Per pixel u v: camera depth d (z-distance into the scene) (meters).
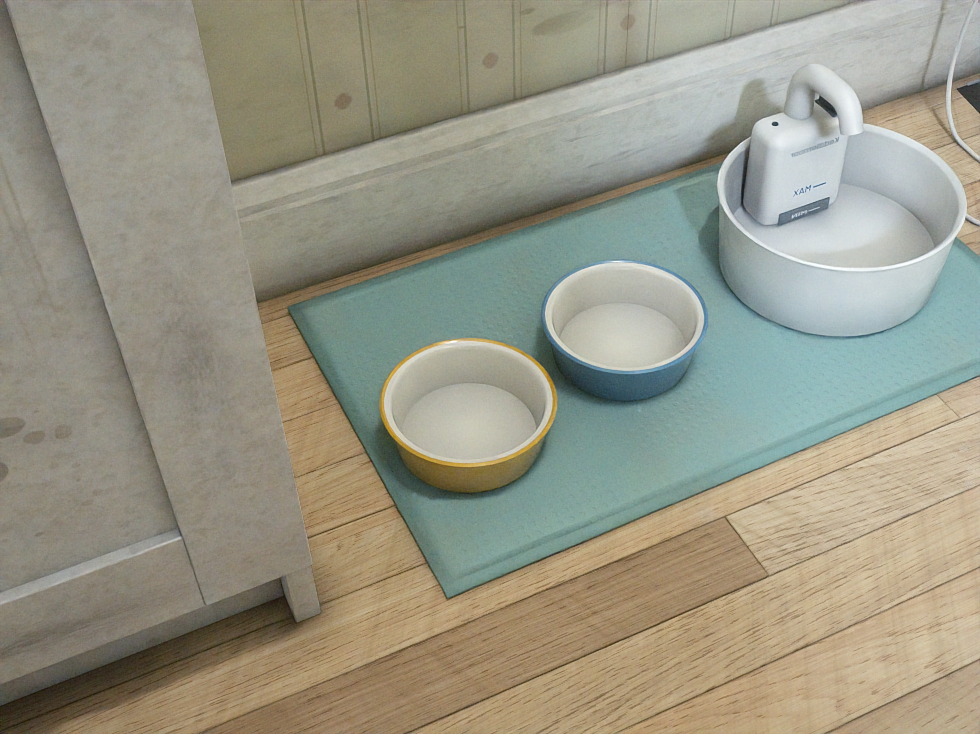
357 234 1.089
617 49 1.099
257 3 0.924
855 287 0.989
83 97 0.524
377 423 0.984
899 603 0.864
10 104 0.521
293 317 1.071
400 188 1.077
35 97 0.524
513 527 0.910
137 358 0.626
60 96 0.520
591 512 0.917
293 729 0.807
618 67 1.113
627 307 1.058
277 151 1.016
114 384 0.641
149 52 0.524
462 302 1.080
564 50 1.075
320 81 0.990
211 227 0.595
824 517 0.914
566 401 0.998
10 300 0.582
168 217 0.581
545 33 1.054
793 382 1.004
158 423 0.661
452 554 0.895
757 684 0.822
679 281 1.027
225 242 0.604
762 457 0.950
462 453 0.948
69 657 0.752
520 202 1.148
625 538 0.906
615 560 0.894
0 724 0.816
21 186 0.547
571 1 1.045
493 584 0.881
